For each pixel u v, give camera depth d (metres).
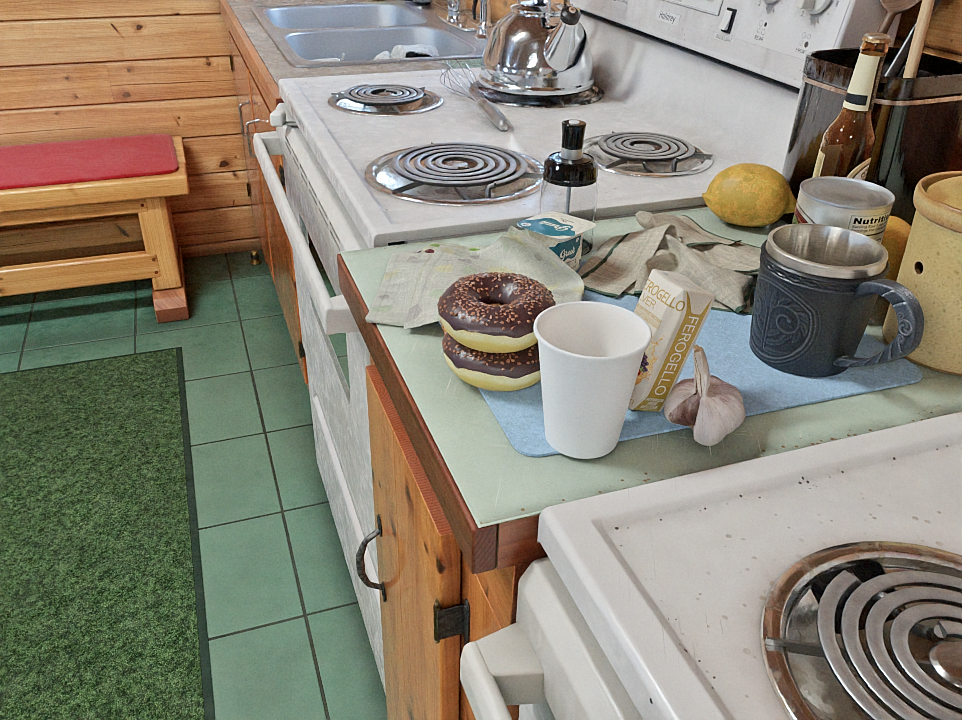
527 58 1.368
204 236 2.989
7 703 1.422
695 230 0.935
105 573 1.681
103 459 1.995
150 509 1.847
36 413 2.152
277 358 2.418
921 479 0.565
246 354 2.435
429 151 1.123
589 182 0.844
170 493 1.894
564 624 0.502
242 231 3.027
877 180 0.870
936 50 0.992
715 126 1.222
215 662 1.509
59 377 2.300
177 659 1.506
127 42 2.596
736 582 0.481
